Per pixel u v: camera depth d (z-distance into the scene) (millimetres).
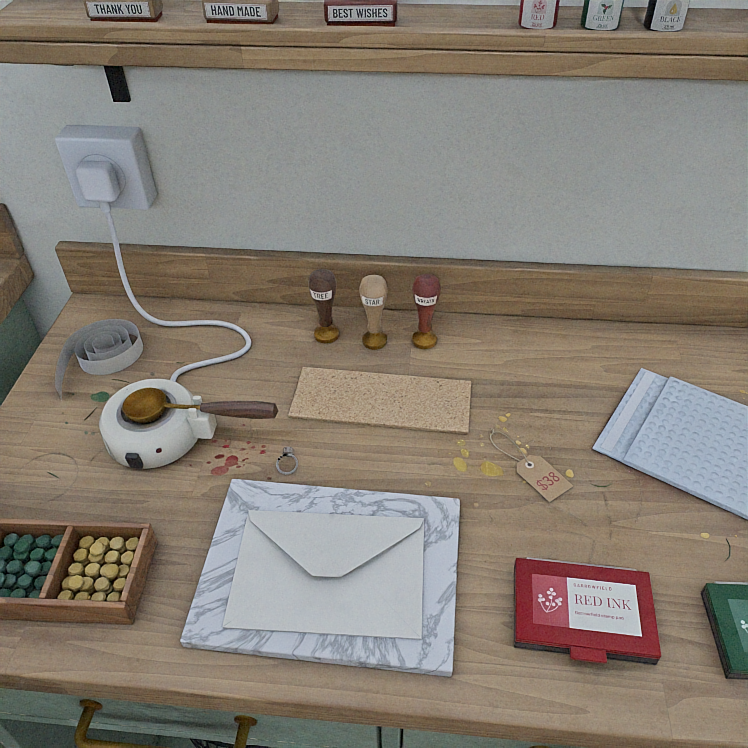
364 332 875
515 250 849
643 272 834
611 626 588
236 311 907
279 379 820
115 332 849
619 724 550
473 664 585
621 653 576
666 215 798
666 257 835
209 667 587
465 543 665
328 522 664
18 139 815
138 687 579
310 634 593
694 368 820
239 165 809
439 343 858
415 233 847
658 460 718
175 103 766
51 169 838
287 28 590
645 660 578
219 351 855
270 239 874
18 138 814
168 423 722
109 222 816
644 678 574
